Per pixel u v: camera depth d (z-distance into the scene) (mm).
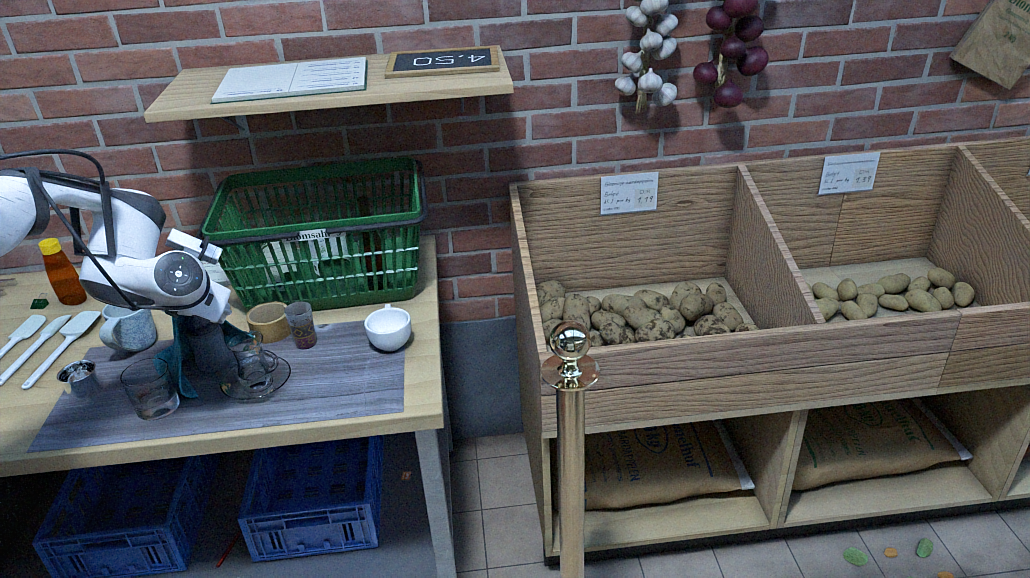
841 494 2010
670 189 1965
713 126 1927
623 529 1947
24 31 1629
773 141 1967
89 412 1444
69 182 1076
